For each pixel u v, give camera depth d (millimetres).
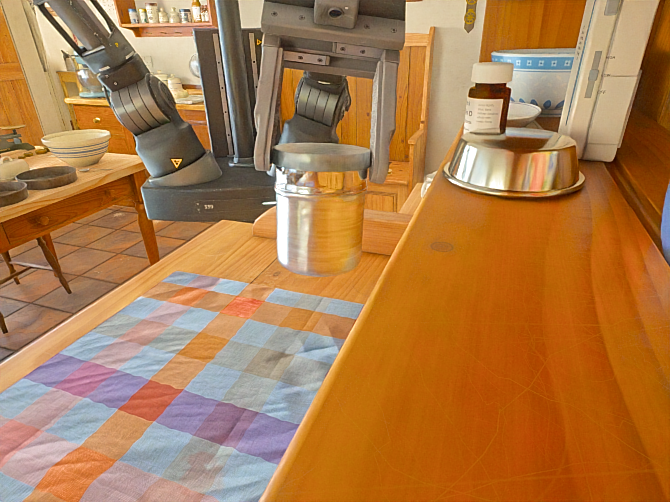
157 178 991
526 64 373
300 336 460
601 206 206
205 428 357
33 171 1802
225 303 520
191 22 3132
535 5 442
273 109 319
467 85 2785
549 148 214
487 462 86
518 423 95
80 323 493
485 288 143
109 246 2994
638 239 174
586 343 118
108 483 310
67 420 368
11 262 2467
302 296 530
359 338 121
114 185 1979
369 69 370
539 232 181
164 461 331
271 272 587
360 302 518
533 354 114
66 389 400
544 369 109
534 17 446
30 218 1643
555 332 122
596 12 241
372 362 112
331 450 89
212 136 1192
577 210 202
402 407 99
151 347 450
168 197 979
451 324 126
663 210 181
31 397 392
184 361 429
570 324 125
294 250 328
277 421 361
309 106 981
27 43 4008
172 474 321
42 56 4252
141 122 946
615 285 144
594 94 256
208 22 2997
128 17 3285
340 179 307
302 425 96
